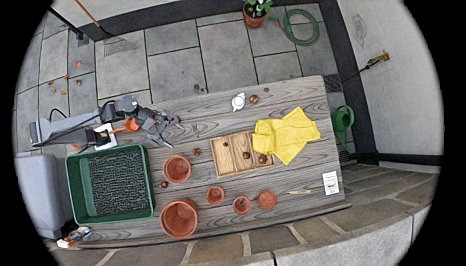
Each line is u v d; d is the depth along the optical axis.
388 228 0.611
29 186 0.929
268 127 0.943
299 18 1.927
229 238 0.853
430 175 0.955
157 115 0.690
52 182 0.991
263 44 1.904
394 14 1.060
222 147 0.975
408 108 1.142
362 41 1.455
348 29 1.588
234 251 0.736
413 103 1.092
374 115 1.495
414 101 1.081
